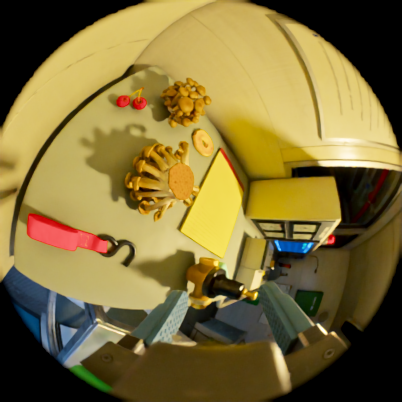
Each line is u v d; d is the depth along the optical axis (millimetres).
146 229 222
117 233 182
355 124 104
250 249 523
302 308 938
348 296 471
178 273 274
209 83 252
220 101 300
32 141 52
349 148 187
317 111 182
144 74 185
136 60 184
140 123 204
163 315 52
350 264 748
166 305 61
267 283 70
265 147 400
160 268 240
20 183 54
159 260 240
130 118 187
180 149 207
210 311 1773
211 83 250
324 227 346
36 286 244
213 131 379
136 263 203
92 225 152
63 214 117
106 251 166
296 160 380
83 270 131
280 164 439
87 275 135
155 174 147
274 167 468
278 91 201
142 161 135
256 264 473
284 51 83
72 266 118
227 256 438
